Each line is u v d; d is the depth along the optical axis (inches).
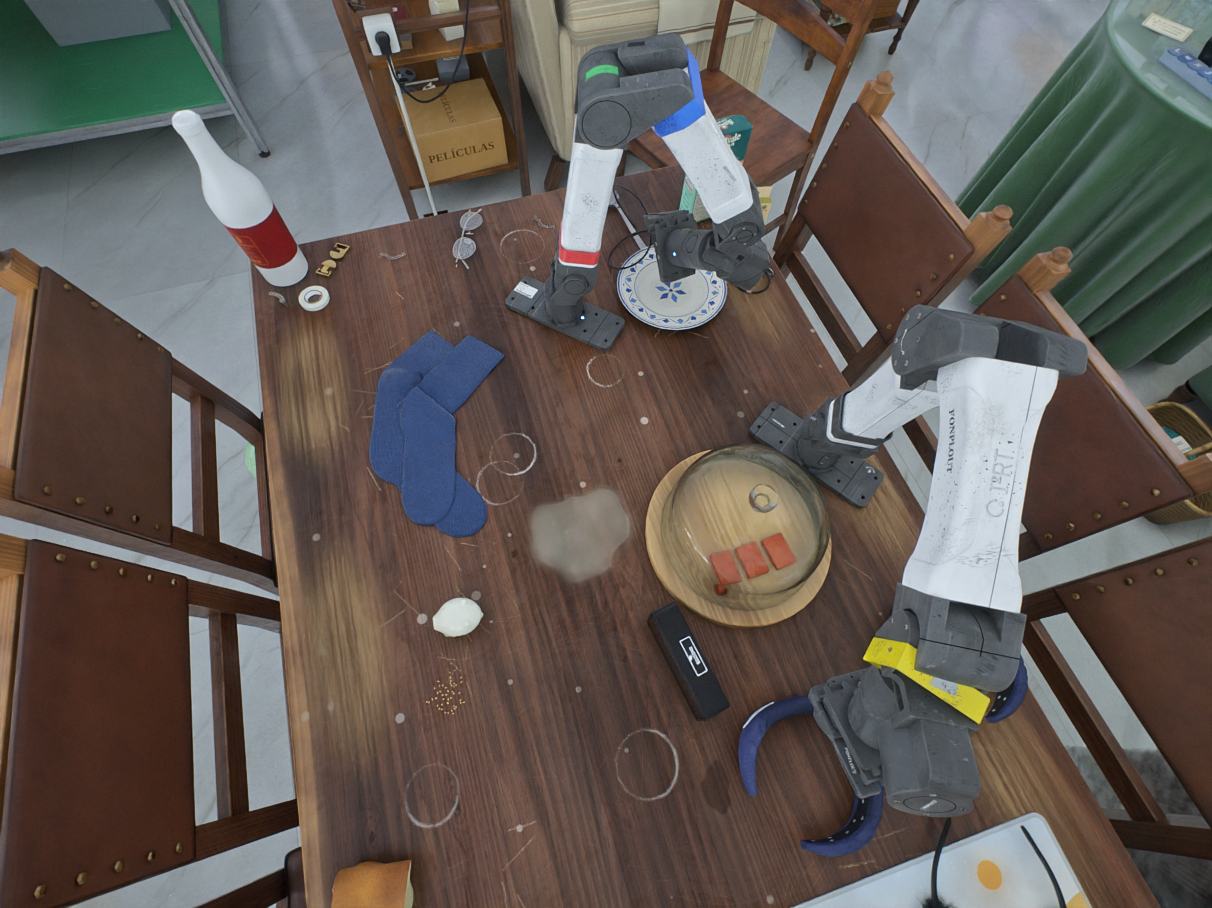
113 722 25.04
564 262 32.45
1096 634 31.36
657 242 35.62
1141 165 56.29
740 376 36.79
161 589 30.11
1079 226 62.94
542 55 68.04
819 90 98.04
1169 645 28.15
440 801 26.33
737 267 33.57
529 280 39.25
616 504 32.81
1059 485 32.26
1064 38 106.61
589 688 28.56
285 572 30.67
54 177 84.58
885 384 23.36
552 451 34.16
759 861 25.64
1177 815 30.94
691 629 29.91
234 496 63.89
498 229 41.79
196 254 78.88
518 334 37.79
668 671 29.00
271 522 43.81
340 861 25.26
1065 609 32.74
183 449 66.20
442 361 36.33
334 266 39.63
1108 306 66.98
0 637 22.78
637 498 33.00
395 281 39.46
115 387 32.79
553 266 36.09
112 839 23.25
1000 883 25.38
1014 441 16.39
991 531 16.30
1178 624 27.58
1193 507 59.87
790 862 25.65
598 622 29.95
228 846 29.04
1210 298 60.86
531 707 28.12
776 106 95.89
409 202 77.83
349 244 40.81
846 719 21.60
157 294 75.75
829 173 41.92
